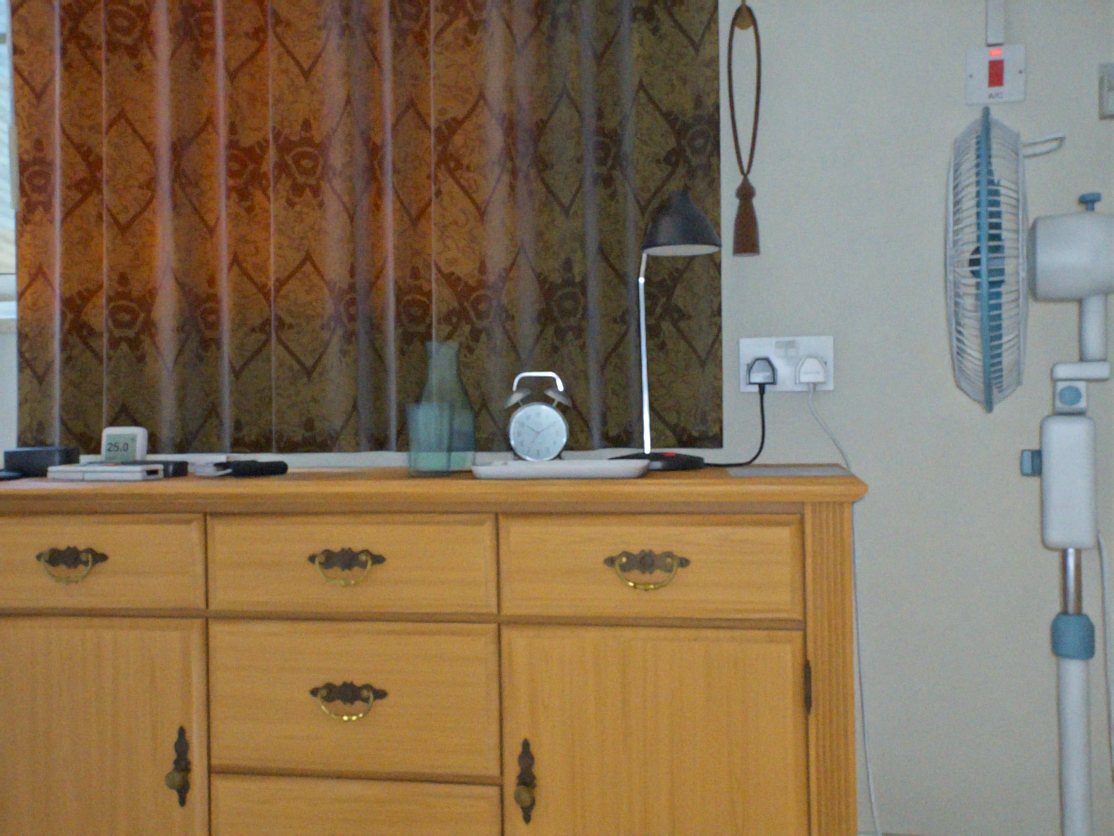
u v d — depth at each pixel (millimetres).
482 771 1491
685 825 1436
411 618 1522
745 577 1417
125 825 1587
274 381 1779
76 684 1599
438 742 1498
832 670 1402
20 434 1935
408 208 1787
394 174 1767
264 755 1546
